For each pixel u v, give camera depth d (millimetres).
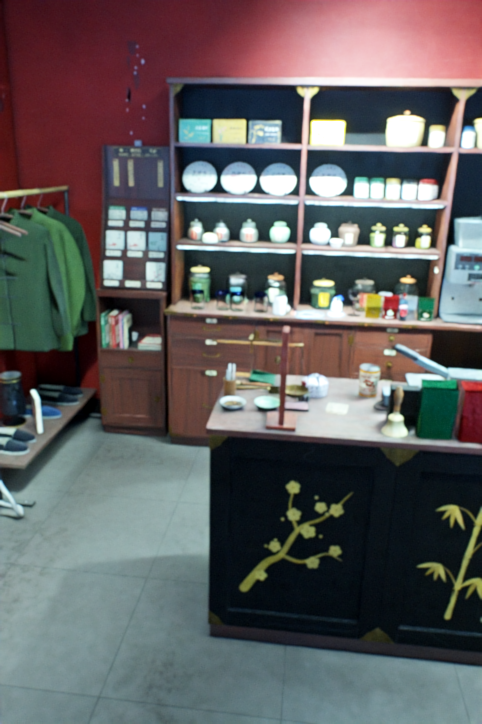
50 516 2958
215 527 2073
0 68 3398
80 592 2449
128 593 2450
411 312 3317
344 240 3393
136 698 1977
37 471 3374
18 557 2653
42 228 2894
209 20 3285
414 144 3162
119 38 3369
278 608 2156
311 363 3426
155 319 3854
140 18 3324
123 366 3670
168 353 3513
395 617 2099
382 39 3213
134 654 2151
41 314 3007
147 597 2430
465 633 2088
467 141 3103
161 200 3602
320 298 3493
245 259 3664
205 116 3434
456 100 3114
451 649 2113
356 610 2118
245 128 3428
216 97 3395
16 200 3672
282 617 2158
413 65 3234
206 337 3454
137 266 3611
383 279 3601
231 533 2081
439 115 3286
